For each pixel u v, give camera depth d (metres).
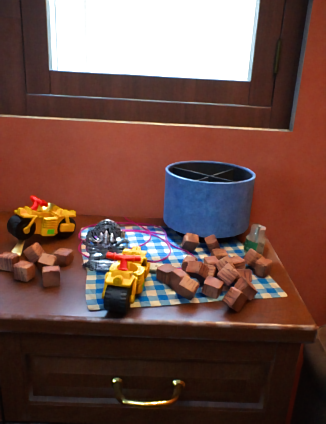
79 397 0.639
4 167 0.920
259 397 0.643
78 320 0.569
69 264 0.710
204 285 0.626
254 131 0.897
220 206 0.764
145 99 0.901
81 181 0.933
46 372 0.614
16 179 0.930
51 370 0.614
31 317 0.567
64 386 0.623
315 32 0.829
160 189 0.941
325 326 0.923
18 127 0.889
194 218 0.777
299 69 0.873
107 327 0.572
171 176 0.789
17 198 0.945
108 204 0.952
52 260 0.662
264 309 0.611
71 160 0.916
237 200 0.773
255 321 0.582
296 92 0.886
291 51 0.869
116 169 0.924
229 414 0.644
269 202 0.954
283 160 0.920
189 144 0.905
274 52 0.869
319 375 0.838
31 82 0.886
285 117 0.916
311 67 0.852
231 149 0.910
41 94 0.909
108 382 0.621
